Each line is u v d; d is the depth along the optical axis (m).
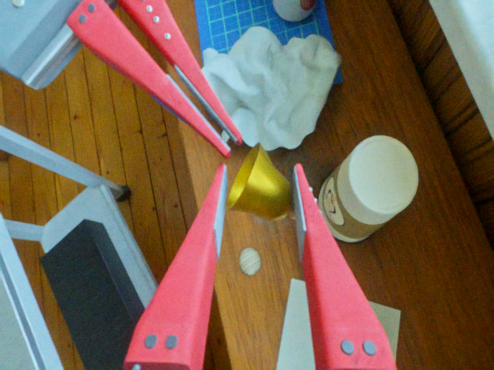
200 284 0.121
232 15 0.502
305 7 0.450
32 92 1.441
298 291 0.407
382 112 0.441
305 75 0.406
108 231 1.020
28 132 1.401
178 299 0.115
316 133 0.448
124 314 0.858
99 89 1.394
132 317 0.857
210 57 0.459
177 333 0.105
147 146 1.307
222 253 0.433
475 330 0.374
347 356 0.098
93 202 1.048
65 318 0.878
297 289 0.408
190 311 0.112
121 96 1.372
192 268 0.127
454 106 0.413
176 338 0.103
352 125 0.443
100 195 1.049
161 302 0.114
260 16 0.495
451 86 0.409
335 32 0.475
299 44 0.401
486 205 0.404
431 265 0.394
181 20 0.517
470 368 0.367
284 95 0.421
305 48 0.402
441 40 0.407
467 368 0.367
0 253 0.498
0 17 0.160
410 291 0.391
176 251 1.202
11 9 0.160
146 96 1.355
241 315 0.413
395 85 0.446
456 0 0.210
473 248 0.391
